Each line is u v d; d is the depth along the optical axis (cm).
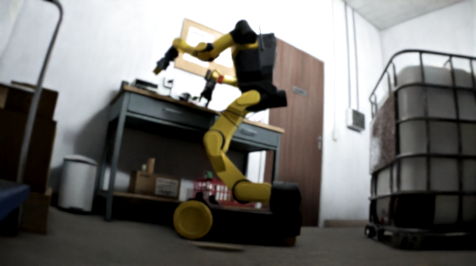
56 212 158.8
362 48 453.0
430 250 138.3
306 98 355.5
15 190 50.7
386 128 189.1
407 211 151.5
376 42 487.3
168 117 201.2
